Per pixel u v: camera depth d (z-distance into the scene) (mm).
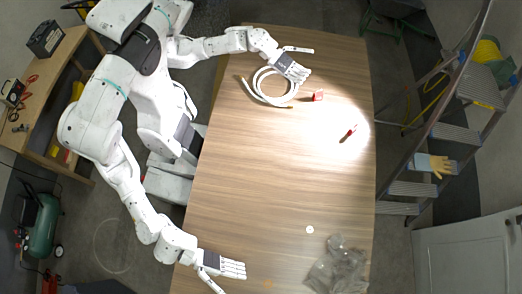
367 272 737
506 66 745
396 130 1842
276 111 1014
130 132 1882
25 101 1060
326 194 866
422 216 1535
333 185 879
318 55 1147
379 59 2173
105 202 1630
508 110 855
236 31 821
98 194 1656
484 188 1012
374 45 2258
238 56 1150
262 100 1026
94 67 2054
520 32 683
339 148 940
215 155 938
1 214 1026
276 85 1071
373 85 2034
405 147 1776
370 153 928
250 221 833
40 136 1472
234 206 856
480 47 851
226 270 669
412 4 1854
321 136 963
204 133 1437
